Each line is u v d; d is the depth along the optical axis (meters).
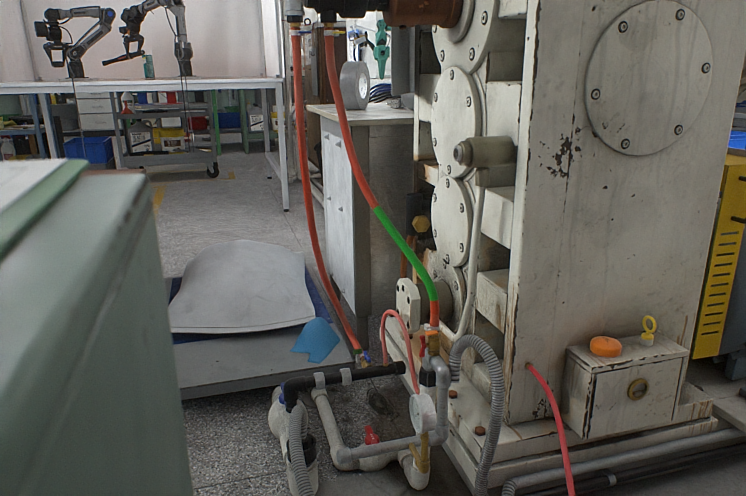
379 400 1.477
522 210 0.941
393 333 1.504
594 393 1.002
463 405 1.142
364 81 1.746
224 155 5.690
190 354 1.525
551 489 1.064
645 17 0.884
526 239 0.956
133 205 0.219
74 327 0.119
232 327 1.614
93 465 0.123
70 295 0.126
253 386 1.418
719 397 1.227
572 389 1.044
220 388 1.394
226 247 1.920
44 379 0.098
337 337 1.588
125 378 0.167
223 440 1.326
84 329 0.127
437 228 1.267
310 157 4.716
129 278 0.191
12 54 3.451
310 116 4.517
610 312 1.057
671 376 1.043
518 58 1.023
